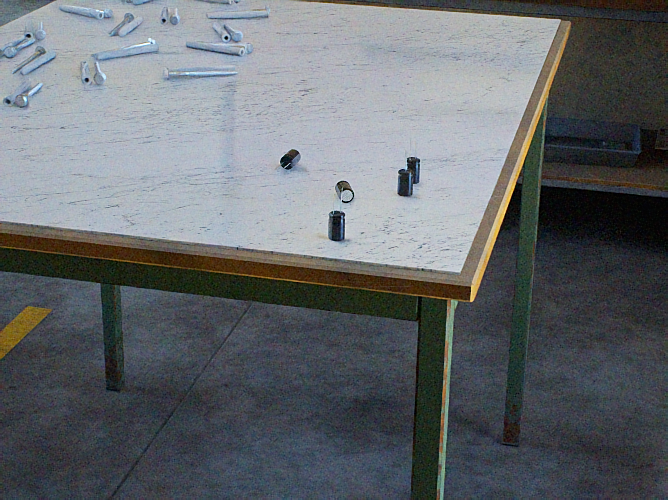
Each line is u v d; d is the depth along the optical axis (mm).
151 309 2956
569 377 2695
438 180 1446
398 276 1217
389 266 1231
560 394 2629
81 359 2729
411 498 1338
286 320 2916
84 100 1704
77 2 2236
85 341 2805
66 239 1286
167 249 1264
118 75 1817
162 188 1407
